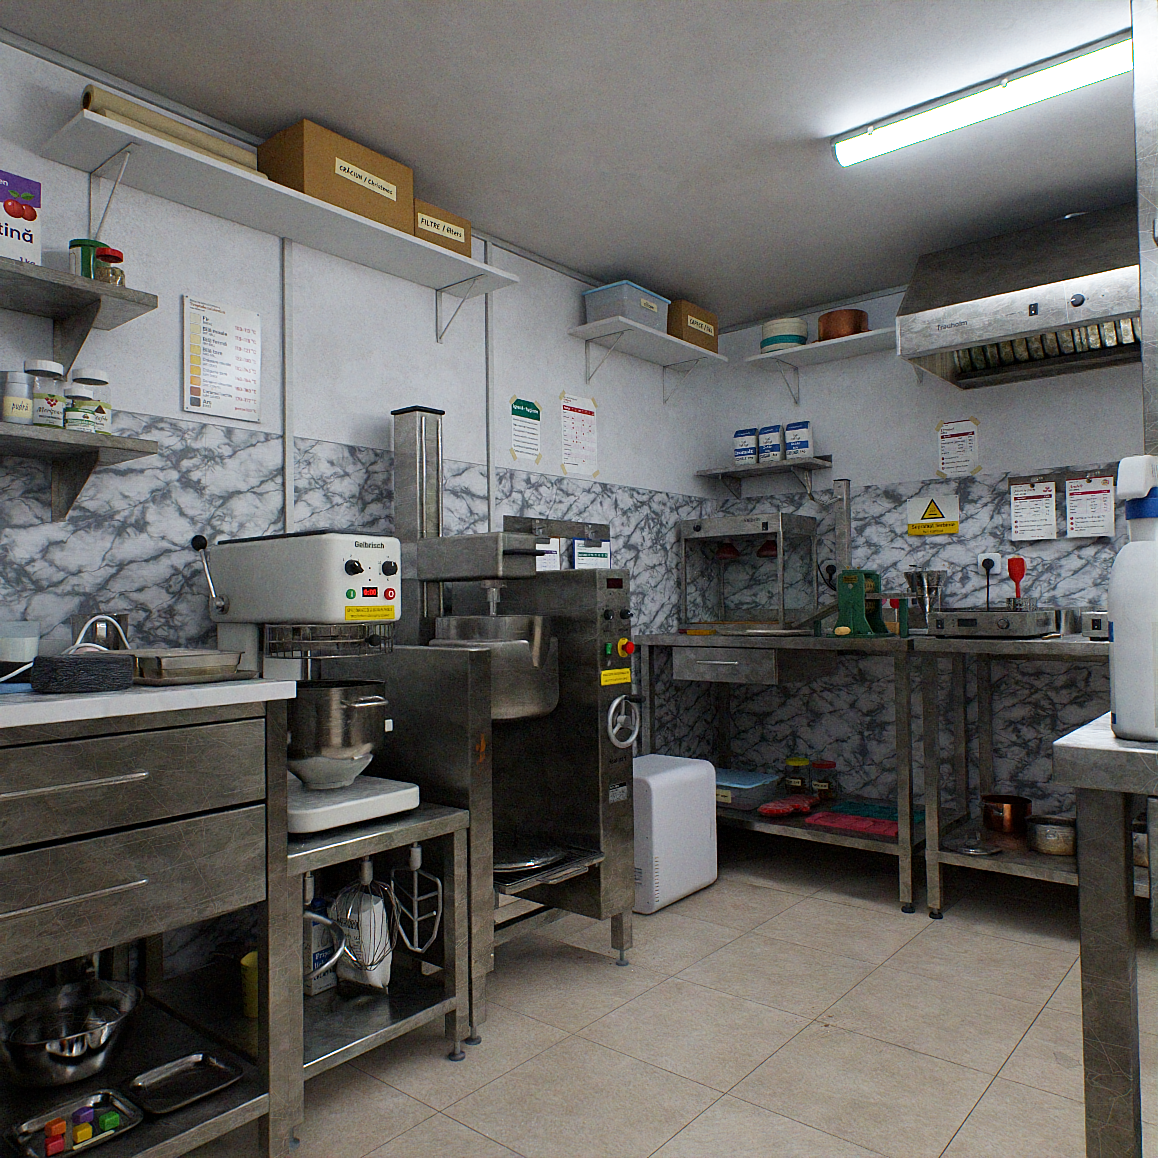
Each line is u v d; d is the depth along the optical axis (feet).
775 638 10.623
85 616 6.249
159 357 7.292
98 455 6.235
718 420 13.858
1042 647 8.776
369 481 8.847
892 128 7.769
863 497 12.354
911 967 8.257
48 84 6.711
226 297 7.753
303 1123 5.905
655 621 12.512
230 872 5.097
